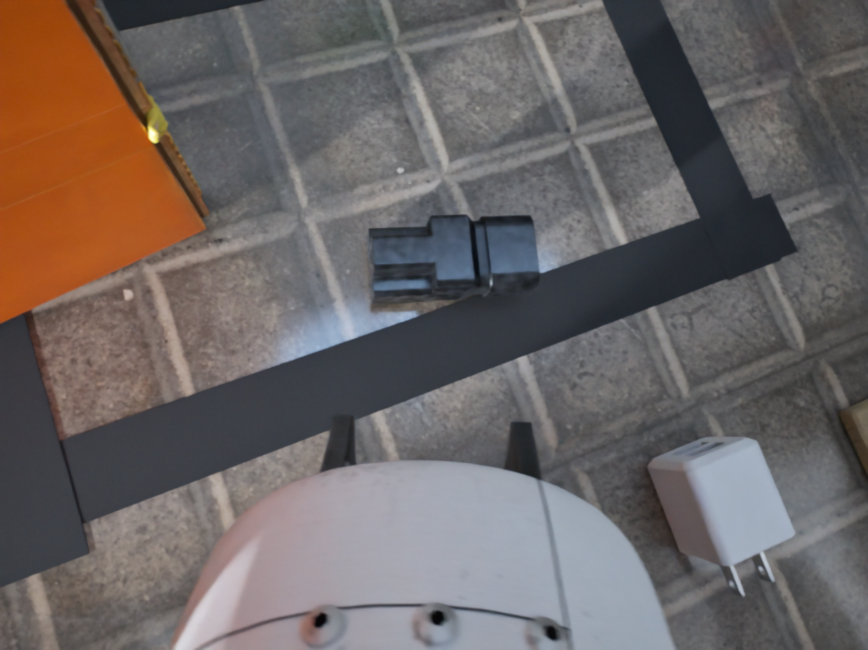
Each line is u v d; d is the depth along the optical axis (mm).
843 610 228
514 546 79
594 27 263
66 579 188
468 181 238
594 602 76
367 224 228
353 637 67
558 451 222
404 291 208
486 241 209
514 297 231
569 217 243
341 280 222
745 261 252
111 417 199
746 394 240
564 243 240
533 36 257
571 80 256
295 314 216
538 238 238
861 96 281
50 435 195
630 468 226
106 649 186
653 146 256
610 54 262
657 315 240
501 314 229
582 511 92
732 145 263
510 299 231
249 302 214
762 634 221
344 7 245
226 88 229
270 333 213
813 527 233
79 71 115
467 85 247
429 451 214
